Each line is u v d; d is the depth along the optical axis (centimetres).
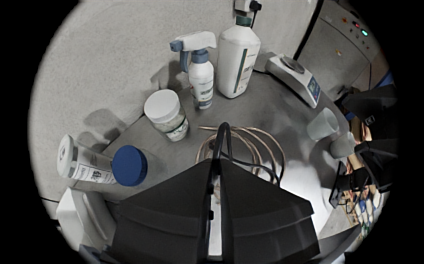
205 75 20.8
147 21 13.2
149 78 25.7
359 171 11.8
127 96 24.0
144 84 25.9
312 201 19.9
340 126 32.6
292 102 35.2
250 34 17.1
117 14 7.3
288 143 27.9
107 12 5.3
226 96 33.4
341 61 56.0
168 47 22.4
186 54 15.3
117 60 15.3
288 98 35.9
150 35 16.6
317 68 92.9
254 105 33.1
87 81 12.0
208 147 26.0
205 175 5.6
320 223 15.7
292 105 34.5
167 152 25.7
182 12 16.0
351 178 15.4
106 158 17.7
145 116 29.9
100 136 23.1
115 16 7.3
